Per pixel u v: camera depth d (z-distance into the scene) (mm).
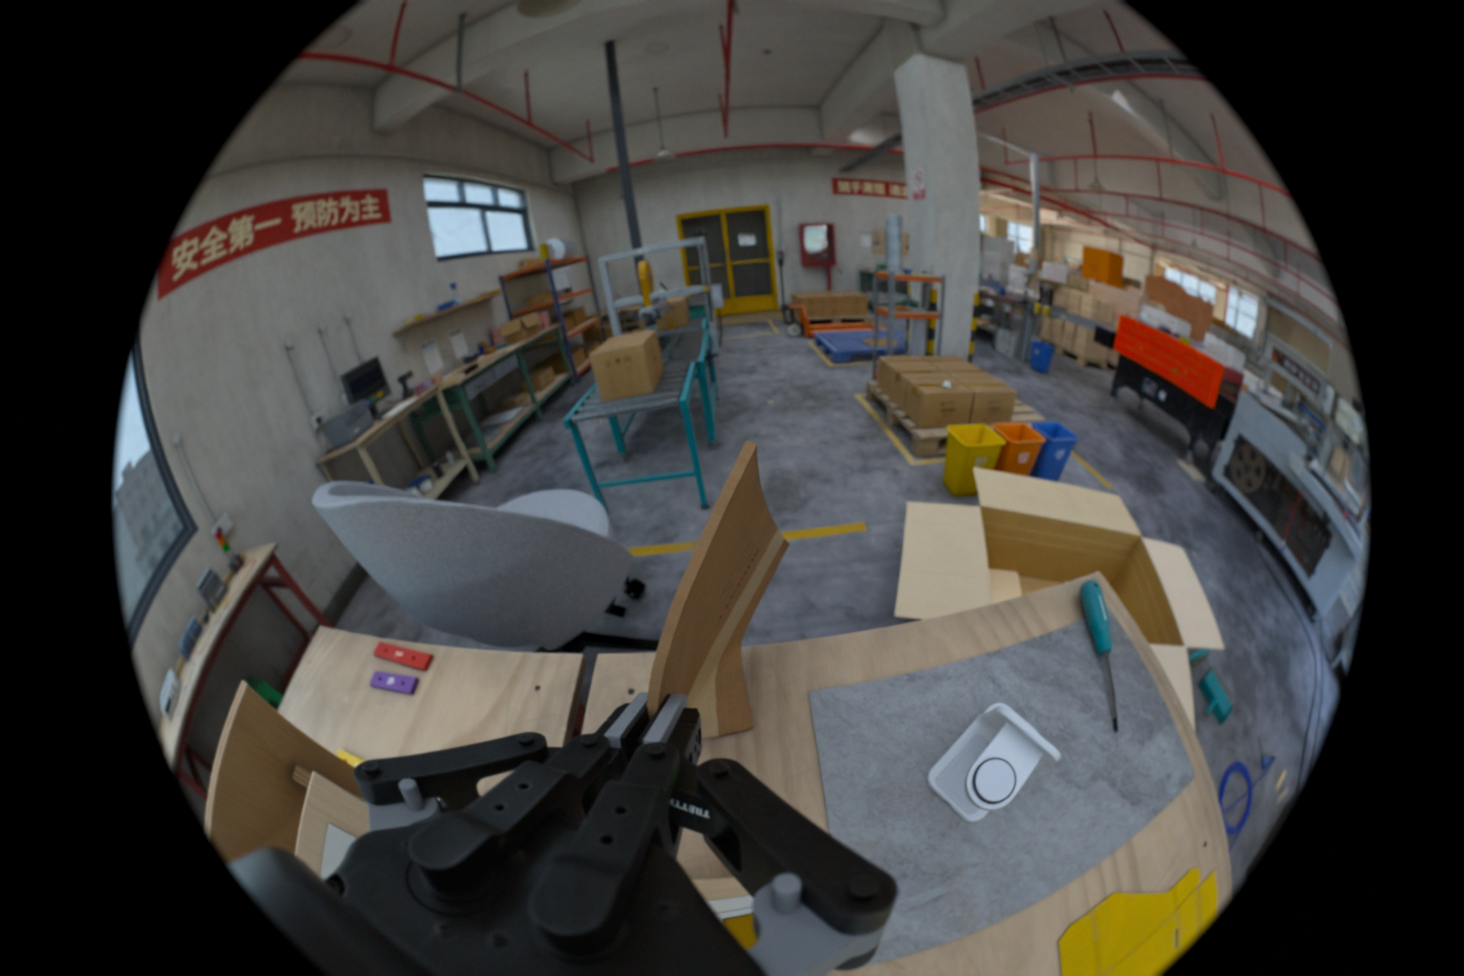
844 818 237
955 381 2131
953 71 1359
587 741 85
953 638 363
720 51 2114
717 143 4226
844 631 1271
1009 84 1103
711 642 297
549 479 2402
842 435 2430
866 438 2369
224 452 596
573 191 5173
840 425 2551
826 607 1367
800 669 365
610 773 84
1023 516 1166
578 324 4769
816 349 4254
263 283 625
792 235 6056
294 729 85
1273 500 746
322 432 1388
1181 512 1344
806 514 1819
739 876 59
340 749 236
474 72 991
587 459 1742
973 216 2234
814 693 340
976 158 1890
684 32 1657
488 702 343
